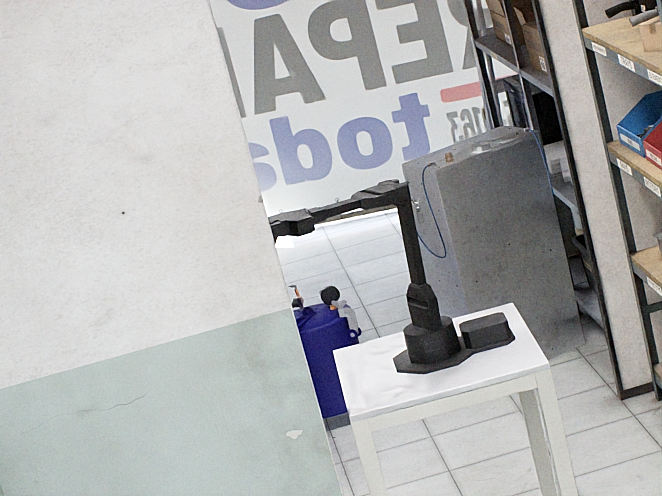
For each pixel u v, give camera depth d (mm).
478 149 6101
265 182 8866
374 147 8735
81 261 3293
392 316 7262
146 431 3396
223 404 3402
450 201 6059
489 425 5915
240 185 3297
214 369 3382
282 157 8813
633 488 5175
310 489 3472
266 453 3440
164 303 3335
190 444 3414
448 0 8452
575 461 5464
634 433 5549
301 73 8662
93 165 3250
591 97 5556
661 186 4961
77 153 3240
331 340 6136
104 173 3256
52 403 3357
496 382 4017
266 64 8671
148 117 3241
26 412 3354
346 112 8696
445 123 8649
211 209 3301
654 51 4844
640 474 5253
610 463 5383
